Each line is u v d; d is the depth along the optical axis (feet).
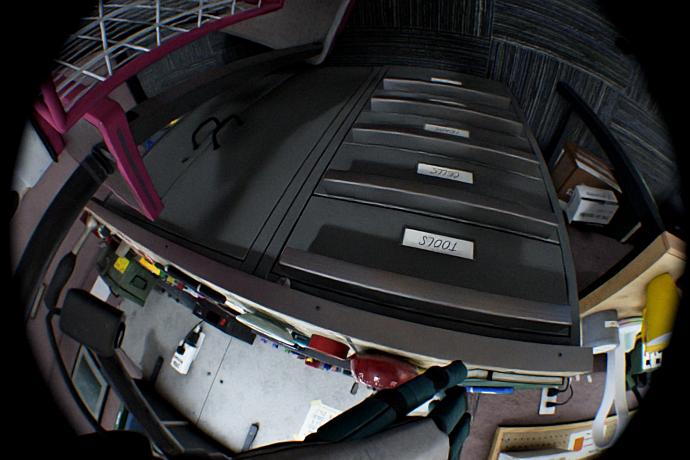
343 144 1.505
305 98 2.054
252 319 0.970
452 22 1.797
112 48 0.312
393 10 1.900
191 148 1.836
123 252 1.497
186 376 2.136
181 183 1.527
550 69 1.677
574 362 0.537
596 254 2.391
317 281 0.935
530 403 1.607
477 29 1.748
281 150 1.554
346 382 2.076
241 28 2.027
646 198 0.659
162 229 1.281
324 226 1.130
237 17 0.735
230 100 2.416
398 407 0.335
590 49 1.175
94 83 0.386
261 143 1.652
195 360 2.262
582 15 0.933
